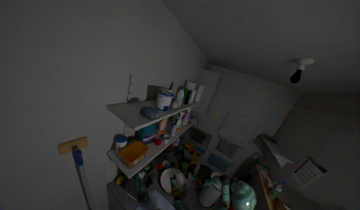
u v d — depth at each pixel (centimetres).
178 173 104.4
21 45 21.7
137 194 65.8
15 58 21.7
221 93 190.1
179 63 95.6
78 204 54.8
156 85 80.3
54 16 23.6
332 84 68.0
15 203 32.2
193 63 122.7
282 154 112.0
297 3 27.4
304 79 81.5
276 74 103.8
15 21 20.4
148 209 66.1
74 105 37.4
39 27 22.5
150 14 49.1
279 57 65.9
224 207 60.2
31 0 20.8
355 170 57.7
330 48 38.7
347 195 56.7
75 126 40.5
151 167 102.2
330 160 68.2
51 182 38.2
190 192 167.8
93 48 35.5
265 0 30.4
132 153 58.7
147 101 74.3
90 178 57.0
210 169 226.6
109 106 49.7
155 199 74.0
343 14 27.2
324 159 71.7
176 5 51.0
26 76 23.7
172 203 75.8
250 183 159.9
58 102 32.1
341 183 59.7
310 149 86.2
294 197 79.6
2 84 21.8
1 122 23.6
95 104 45.3
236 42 71.8
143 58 58.8
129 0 37.6
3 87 22.0
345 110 72.7
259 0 31.3
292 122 129.3
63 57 28.7
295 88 121.7
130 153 58.2
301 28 35.0
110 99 51.4
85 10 28.1
